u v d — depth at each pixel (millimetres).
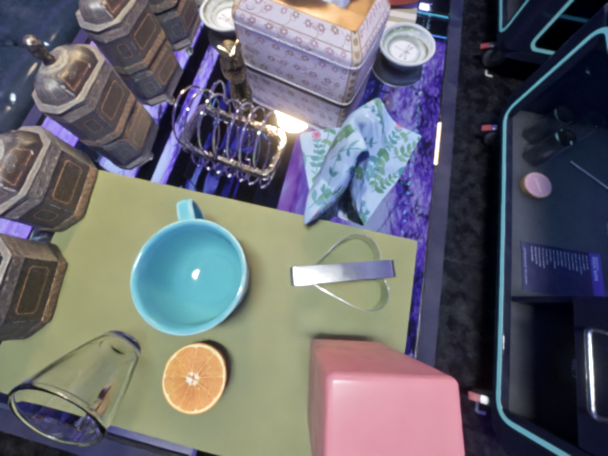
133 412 290
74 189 334
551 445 536
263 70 417
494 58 1140
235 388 298
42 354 305
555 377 694
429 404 136
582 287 767
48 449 780
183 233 279
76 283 328
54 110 314
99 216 352
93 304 321
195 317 287
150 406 292
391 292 329
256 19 342
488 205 1011
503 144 910
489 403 737
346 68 342
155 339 311
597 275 777
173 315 270
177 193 362
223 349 309
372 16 328
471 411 821
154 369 302
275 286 329
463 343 875
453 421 134
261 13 337
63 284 327
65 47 316
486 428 809
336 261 339
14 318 273
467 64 1198
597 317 511
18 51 651
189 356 278
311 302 325
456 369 854
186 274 318
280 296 326
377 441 131
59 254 331
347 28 314
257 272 334
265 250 342
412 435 132
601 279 774
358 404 135
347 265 283
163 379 272
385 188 367
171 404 266
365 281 332
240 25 359
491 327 890
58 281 321
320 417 151
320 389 159
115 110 372
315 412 177
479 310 905
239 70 375
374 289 330
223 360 277
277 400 295
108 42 368
